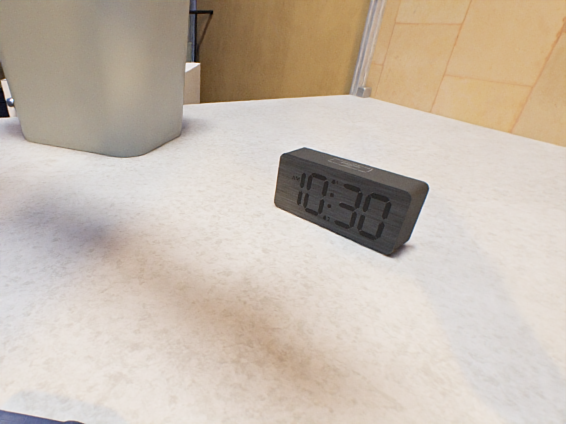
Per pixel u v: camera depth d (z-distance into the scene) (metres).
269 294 0.317
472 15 0.770
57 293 0.321
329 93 1.458
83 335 0.279
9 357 0.261
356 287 0.324
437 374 0.245
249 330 0.281
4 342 0.273
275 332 0.279
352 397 0.231
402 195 0.331
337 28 1.357
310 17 1.493
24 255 0.373
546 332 0.276
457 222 0.423
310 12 1.488
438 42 0.849
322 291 0.320
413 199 0.329
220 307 0.304
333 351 0.263
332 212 0.397
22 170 0.580
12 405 0.229
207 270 0.348
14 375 0.248
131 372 0.249
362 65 1.042
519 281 0.329
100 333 0.280
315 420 0.218
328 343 0.269
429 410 0.223
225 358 0.259
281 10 1.680
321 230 0.410
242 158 0.616
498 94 0.747
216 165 0.588
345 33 1.322
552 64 0.657
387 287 0.323
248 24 1.998
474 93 0.791
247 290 0.322
